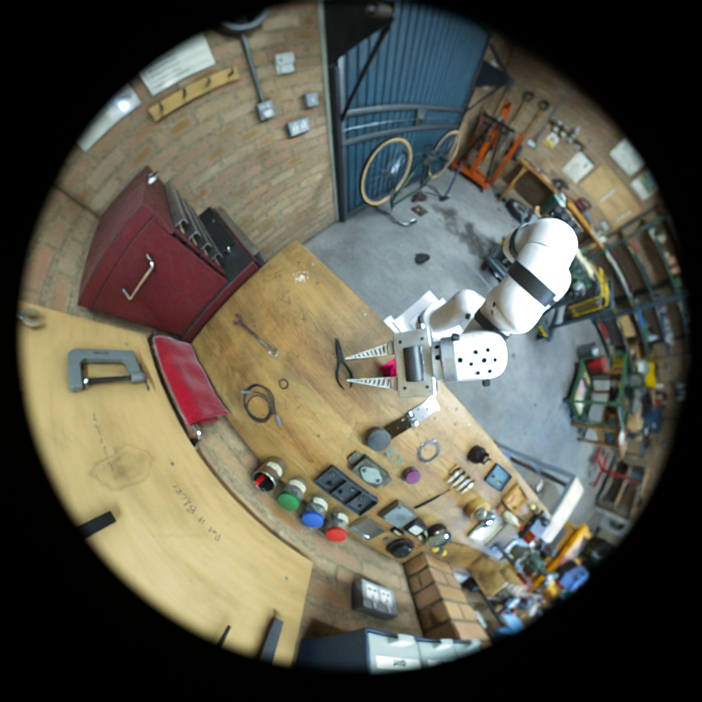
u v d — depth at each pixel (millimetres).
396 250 1641
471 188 1965
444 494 441
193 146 356
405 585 251
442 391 520
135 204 155
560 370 1391
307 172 976
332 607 123
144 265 239
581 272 750
